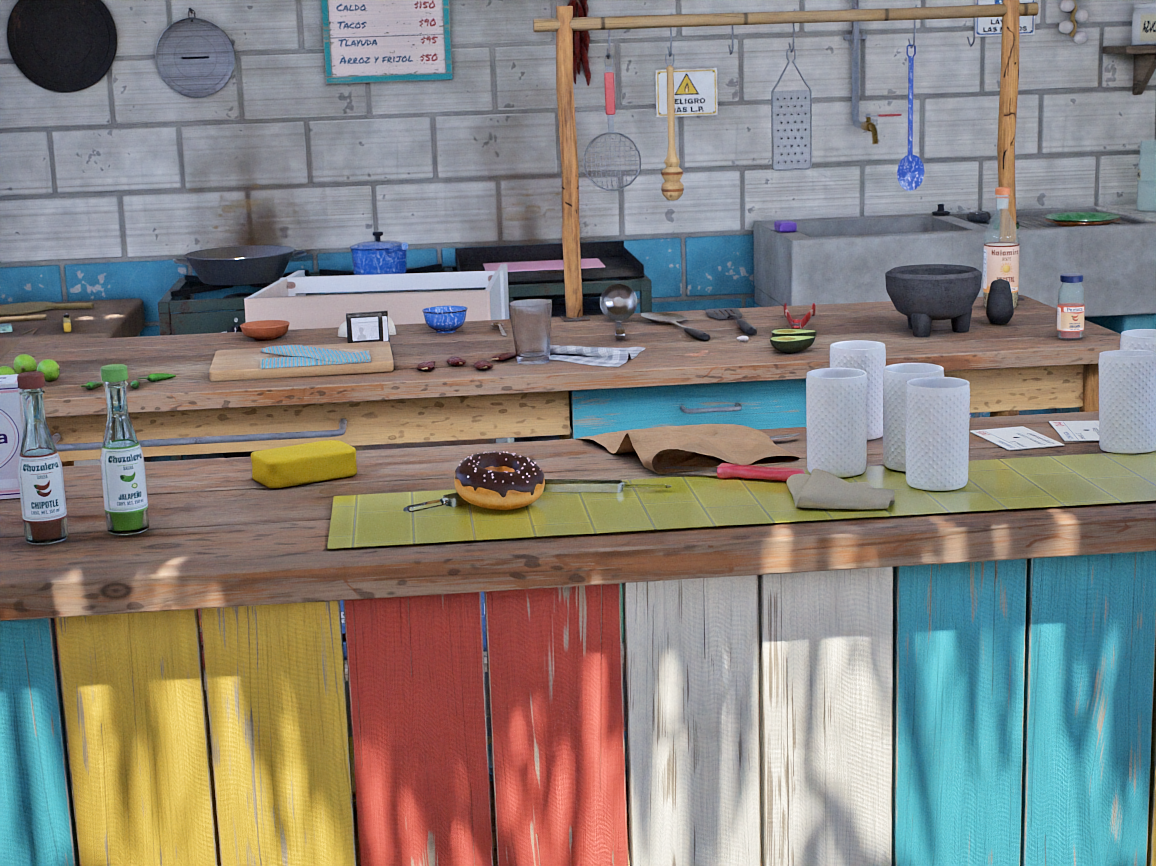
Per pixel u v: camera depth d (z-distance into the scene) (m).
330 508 2.099
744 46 5.871
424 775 1.985
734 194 5.973
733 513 2.006
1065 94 6.009
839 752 2.028
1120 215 5.840
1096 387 3.687
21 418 2.173
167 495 2.185
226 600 1.869
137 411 3.470
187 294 5.405
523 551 1.898
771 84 5.906
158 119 5.740
